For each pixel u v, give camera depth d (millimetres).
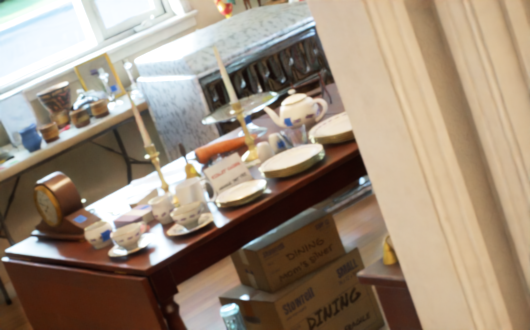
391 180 1935
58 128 6359
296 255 4304
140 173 6990
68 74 6727
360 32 1842
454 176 1891
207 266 3688
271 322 4253
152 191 4213
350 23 1850
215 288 5548
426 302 1999
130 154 6955
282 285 4287
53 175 4118
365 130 1932
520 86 1869
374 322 4468
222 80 5614
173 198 3925
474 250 1921
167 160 7090
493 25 1837
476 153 1940
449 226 1893
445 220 1889
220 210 3787
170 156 6142
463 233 1910
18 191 6572
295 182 3790
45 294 4072
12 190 6552
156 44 7054
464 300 1923
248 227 3772
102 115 6235
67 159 6736
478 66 1852
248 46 5656
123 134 6931
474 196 1937
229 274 5665
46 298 4081
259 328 4325
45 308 4127
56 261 3941
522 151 1870
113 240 3679
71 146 6080
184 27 7144
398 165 1906
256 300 4268
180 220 3650
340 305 4372
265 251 4250
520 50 1855
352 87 1911
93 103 6289
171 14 7210
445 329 1991
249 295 4336
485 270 1927
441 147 1879
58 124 6344
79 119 6159
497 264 1965
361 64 1871
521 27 1856
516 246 1944
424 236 1931
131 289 3549
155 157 4040
